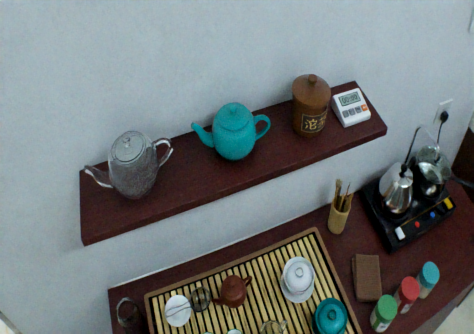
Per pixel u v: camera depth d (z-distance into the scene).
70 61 0.639
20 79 0.610
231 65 0.794
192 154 0.818
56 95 0.667
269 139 0.839
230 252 1.198
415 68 1.038
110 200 0.747
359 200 1.302
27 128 0.679
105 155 0.807
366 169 1.272
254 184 0.786
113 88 0.715
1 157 0.687
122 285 1.127
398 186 1.118
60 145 0.740
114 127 0.772
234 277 1.014
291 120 0.851
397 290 1.035
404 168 1.111
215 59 0.769
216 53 0.761
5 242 0.834
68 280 1.027
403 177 1.121
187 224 1.071
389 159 1.298
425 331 1.360
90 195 0.755
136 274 1.132
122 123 0.775
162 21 0.670
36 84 0.633
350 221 1.251
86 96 0.699
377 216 1.204
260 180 0.785
